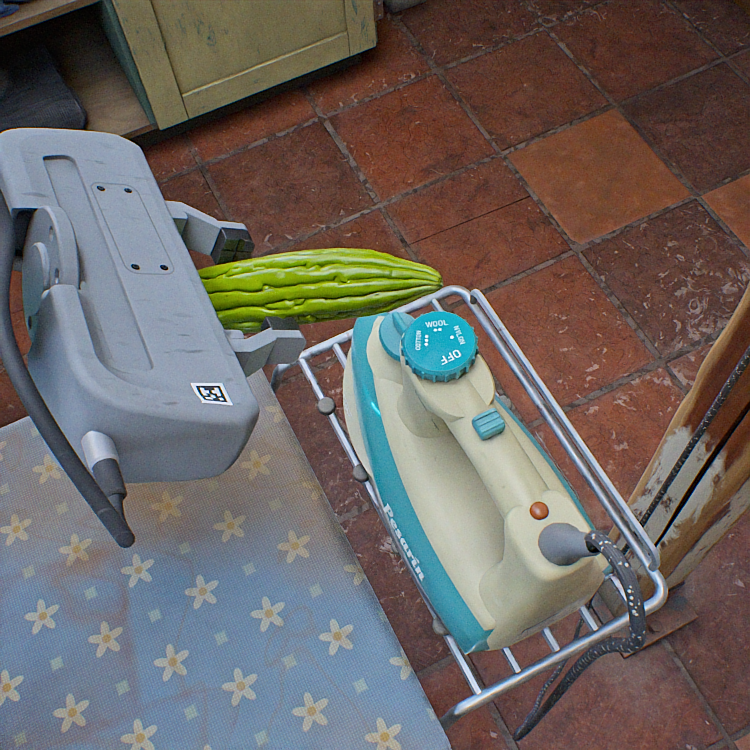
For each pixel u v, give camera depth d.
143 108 1.857
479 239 1.799
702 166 1.858
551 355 1.660
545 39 2.068
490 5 2.135
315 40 1.864
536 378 0.629
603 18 2.092
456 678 1.389
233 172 1.924
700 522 0.989
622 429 1.578
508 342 0.646
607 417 1.591
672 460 0.976
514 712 1.360
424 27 2.110
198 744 0.535
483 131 1.943
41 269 0.364
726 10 2.080
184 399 0.329
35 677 0.560
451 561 0.519
